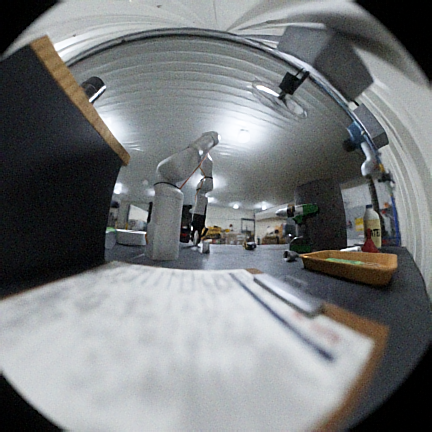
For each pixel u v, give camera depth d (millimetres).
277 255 351
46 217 57
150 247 250
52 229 65
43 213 53
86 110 72
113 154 168
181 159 285
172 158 277
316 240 403
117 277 111
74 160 87
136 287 102
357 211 1947
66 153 71
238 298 103
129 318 54
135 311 63
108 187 175
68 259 86
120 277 113
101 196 158
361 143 387
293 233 2694
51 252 61
